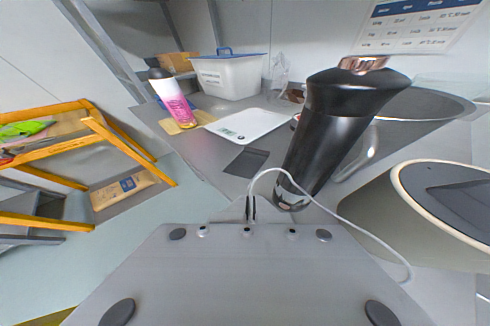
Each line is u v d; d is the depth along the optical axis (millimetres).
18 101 777
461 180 95
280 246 51
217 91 626
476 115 358
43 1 657
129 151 793
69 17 670
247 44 691
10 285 736
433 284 134
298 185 130
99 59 870
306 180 120
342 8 409
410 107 217
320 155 92
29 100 798
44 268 788
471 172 100
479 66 327
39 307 666
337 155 91
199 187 1194
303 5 461
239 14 620
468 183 89
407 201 86
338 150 86
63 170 1090
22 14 645
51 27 708
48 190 1106
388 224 101
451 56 343
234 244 51
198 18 787
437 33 332
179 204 1073
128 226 956
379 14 369
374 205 111
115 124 1090
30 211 880
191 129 410
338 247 50
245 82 575
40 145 931
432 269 142
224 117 474
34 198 960
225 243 52
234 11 626
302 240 54
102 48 852
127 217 1009
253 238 54
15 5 624
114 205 1089
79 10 429
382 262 148
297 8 476
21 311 658
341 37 451
